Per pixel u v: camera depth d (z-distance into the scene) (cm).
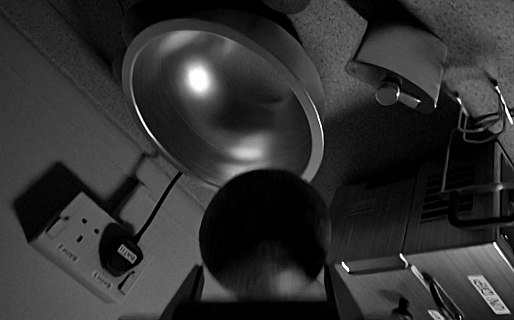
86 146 65.2
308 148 55.7
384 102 39.9
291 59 44.0
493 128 50.6
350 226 57.1
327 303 14.2
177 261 70.1
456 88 49.0
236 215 19.5
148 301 64.7
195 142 62.1
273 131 62.2
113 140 68.1
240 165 61.8
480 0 41.9
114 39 65.7
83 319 57.6
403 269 48.1
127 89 52.5
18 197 56.6
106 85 68.5
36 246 55.0
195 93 62.1
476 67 46.5
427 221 48.1
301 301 14.4
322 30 50.8
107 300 58.7
